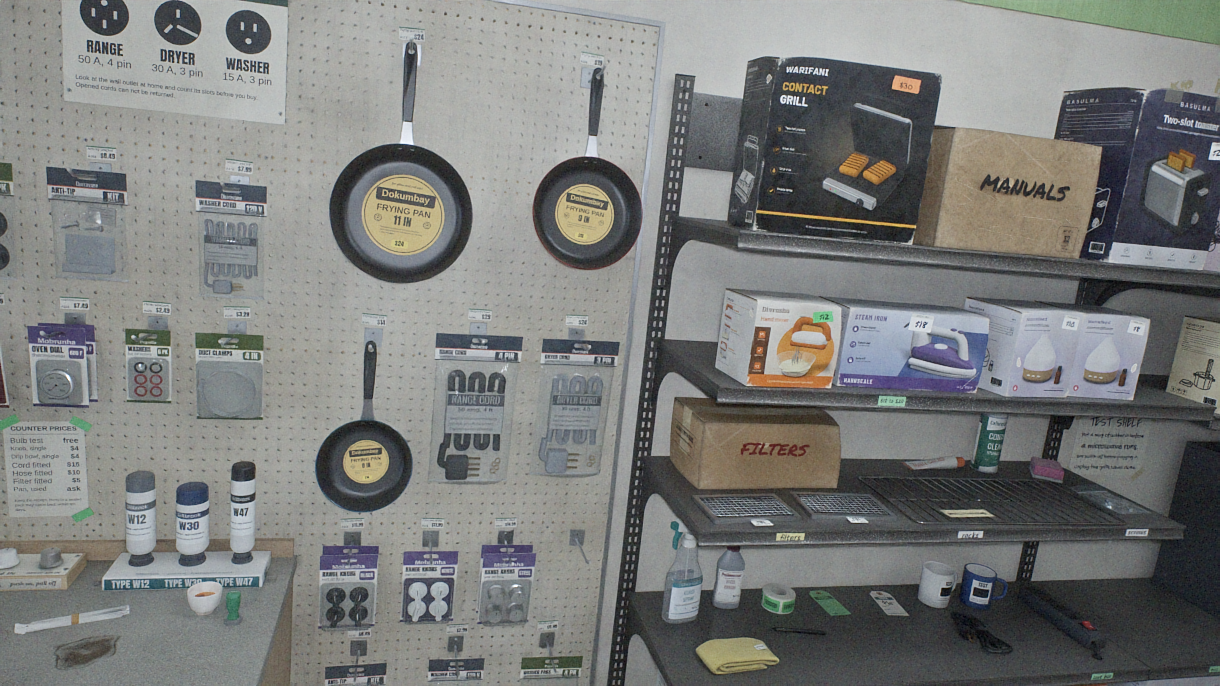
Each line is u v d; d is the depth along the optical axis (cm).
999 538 174.3
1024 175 161.0
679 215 188.5
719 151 186.1
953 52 196.0
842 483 191.2
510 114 172.5
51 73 151.6
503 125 172.6
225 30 156.6
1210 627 216.4
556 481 192.5
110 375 164.9
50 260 158.1
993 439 208.1
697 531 158.2
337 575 175.5
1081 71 205.2
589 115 166.8
